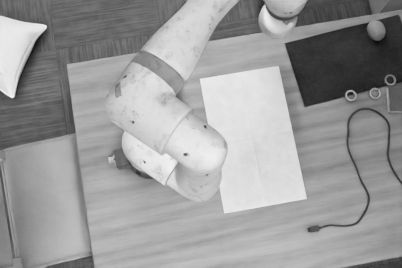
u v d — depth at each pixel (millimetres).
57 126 2641
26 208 2077
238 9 2772
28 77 2689
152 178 1842
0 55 2564
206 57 1942
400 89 1901
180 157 1241
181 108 1243
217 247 1810
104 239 1812
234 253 1807
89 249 2058
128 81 1246
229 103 1909
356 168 1862
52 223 2070
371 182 1859
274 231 1823
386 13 1983
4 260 1885
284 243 1815
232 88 1920
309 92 1916
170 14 2763
